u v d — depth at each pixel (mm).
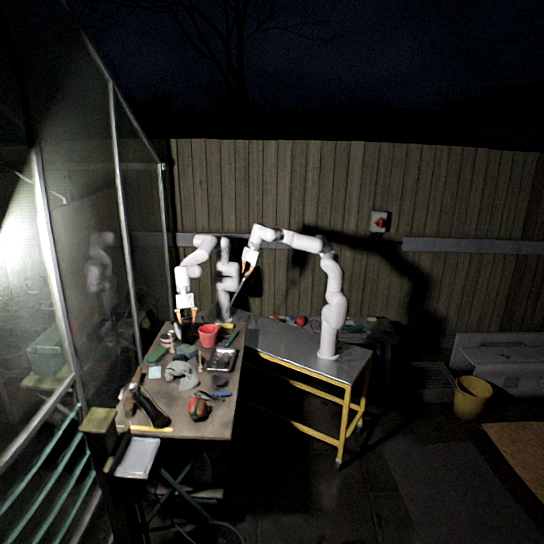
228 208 2737
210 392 1628
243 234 2729
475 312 2994
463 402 2447
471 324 3035
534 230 2742
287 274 2917
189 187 2687
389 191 2672
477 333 2954
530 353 2756
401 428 2445
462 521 1788
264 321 2519
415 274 2884
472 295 2936
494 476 2033
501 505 1877
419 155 2570
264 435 2387
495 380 2639
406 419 2519
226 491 1987
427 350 3120
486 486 1972
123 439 1247
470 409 2431
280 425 2472
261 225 2011
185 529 1754
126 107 1710
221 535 1557
